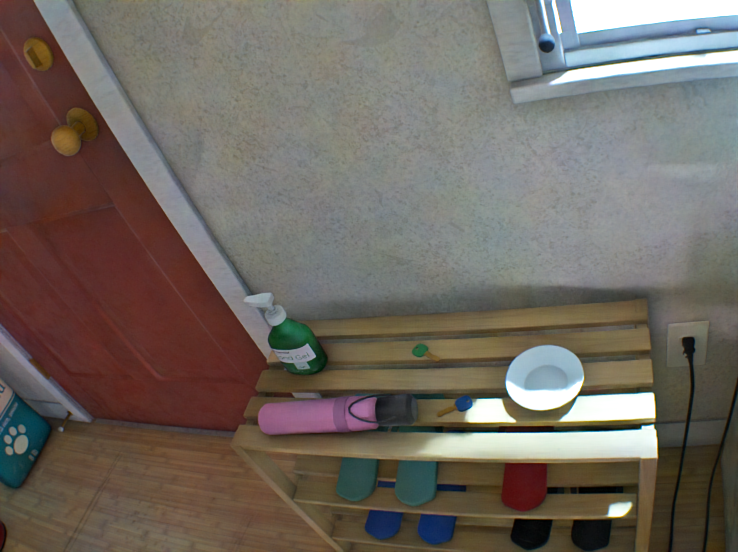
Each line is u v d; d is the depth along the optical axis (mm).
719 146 655
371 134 781
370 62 705
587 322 849
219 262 1025
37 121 913
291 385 966
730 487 911
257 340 1169
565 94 641
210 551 1301
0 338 1540
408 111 742
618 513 797
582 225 798
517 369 812
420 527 1069
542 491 858
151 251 1080
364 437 839
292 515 1311
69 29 743
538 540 968
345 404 830
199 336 1256
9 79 858
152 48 758
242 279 1067
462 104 716
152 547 1357
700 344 893
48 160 973
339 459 1053
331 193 871
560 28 625
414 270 943
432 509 916
